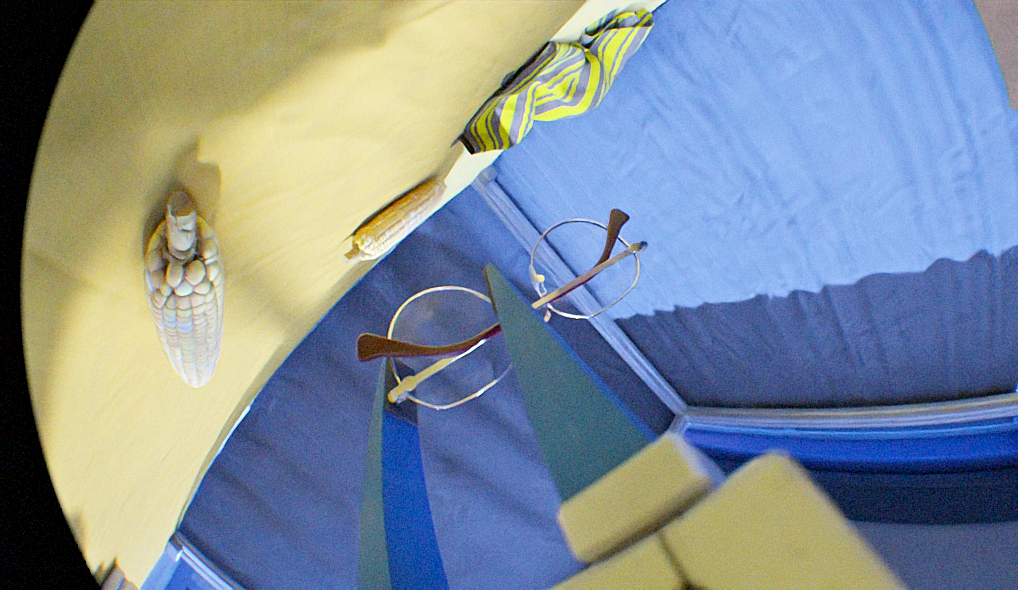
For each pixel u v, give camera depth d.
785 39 0.414
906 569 1.072
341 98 0.145
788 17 0.390
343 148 0.195
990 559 0.766
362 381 0.698
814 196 0.574
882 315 0.635
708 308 0.890
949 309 0.528
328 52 0.104
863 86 0.407
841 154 0.487
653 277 0.903
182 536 0.241
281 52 0.078
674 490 0.053
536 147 0.800
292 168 0.154
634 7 0.388
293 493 0.510
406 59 0.166
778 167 0.566
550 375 0.087
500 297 0.120
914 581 0.992
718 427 1.727
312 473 0.565
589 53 0.431
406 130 0.266
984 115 0.309
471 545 0.758
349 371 0.681
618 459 0.065
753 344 0.906
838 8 0.340
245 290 0.200
